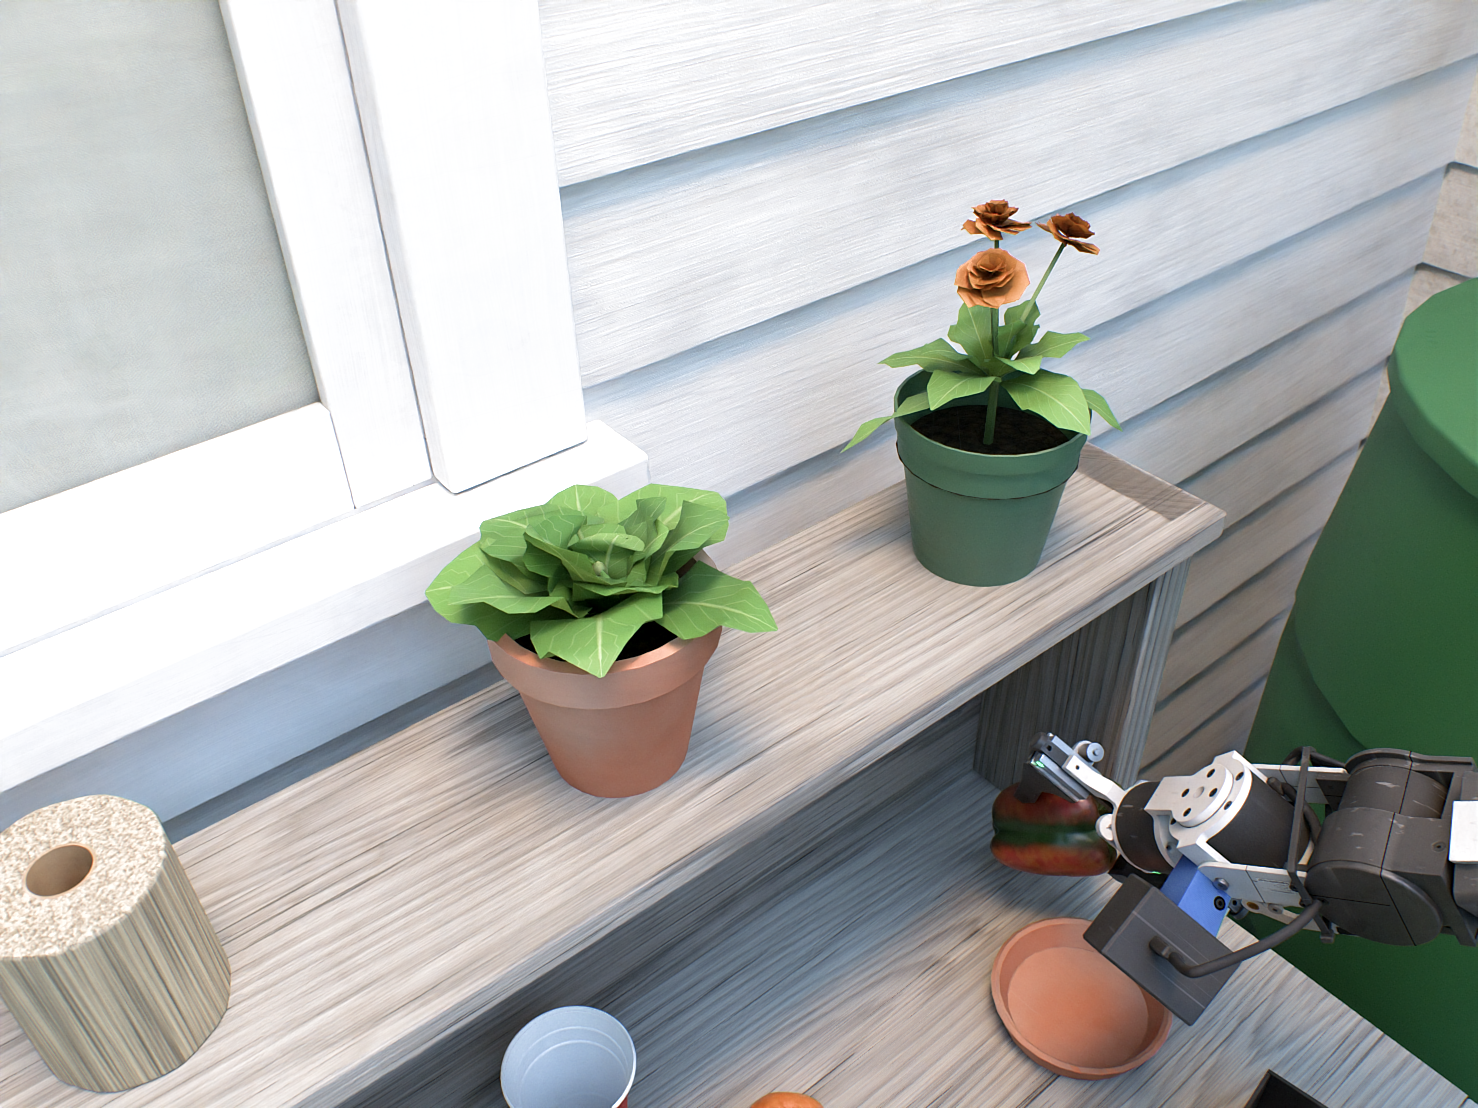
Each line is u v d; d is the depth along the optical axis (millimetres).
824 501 862
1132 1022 829
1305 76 1002
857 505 775
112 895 431
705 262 689
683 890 830
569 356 638
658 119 622
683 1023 846
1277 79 978
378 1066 483
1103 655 846
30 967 415
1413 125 1176
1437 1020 920
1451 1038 917
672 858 552
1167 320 1049
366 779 595
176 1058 469
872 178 743
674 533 550
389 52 505
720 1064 820
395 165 530
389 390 605
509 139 559
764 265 717
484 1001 508
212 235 535
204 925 480
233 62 507
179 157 511
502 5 526
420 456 635
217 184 526
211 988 480
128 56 481
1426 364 867
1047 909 914
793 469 829
